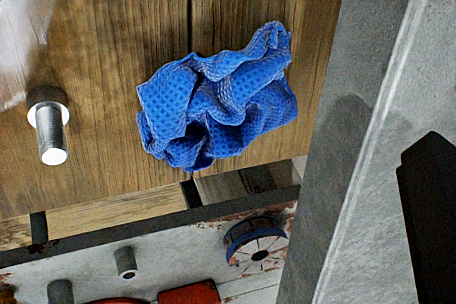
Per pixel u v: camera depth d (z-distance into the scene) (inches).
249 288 39.08
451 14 5.06
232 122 17.85
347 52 6.12
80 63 16.20
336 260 8.05
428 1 4.85
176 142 18.36
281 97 18.44
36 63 15.73
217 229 32.21
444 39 5.26
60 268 30.08
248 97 16.79
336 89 6.57
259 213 32.39
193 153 18.96
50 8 14.65
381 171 6.66
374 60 5.61
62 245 29.62
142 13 15.63
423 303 2.22
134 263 29.98
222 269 35.86
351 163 6.58
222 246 33.77
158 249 31.78
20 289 30.31
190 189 63.22
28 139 17.68
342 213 7.19
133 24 15.80
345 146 6.64
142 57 16.75
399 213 7.57
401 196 2.81
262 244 31.86
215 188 66.02
